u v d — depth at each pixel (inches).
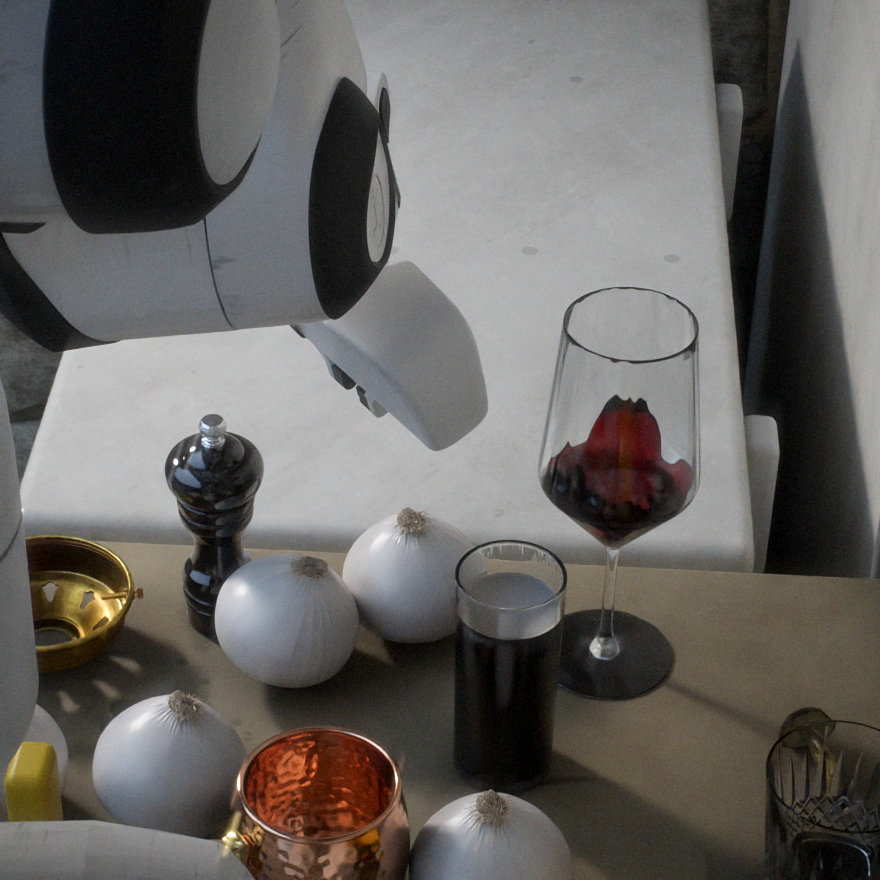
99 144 25.17
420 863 49.13
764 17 99.52
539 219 77.94
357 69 43.71
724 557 64.33
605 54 87.57
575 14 90.19
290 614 54.64
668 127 83.18
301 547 64.75
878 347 70.44
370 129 41.95
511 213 78.21
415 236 76.90
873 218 72.68
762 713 56.07
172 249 40.86
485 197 79.01
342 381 51.98
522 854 48.62
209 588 56.96
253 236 40.61
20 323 41.95
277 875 47.94
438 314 46.99
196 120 25.39
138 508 65.06
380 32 88.61
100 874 30.41
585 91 85.20
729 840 52.70
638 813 53.32
